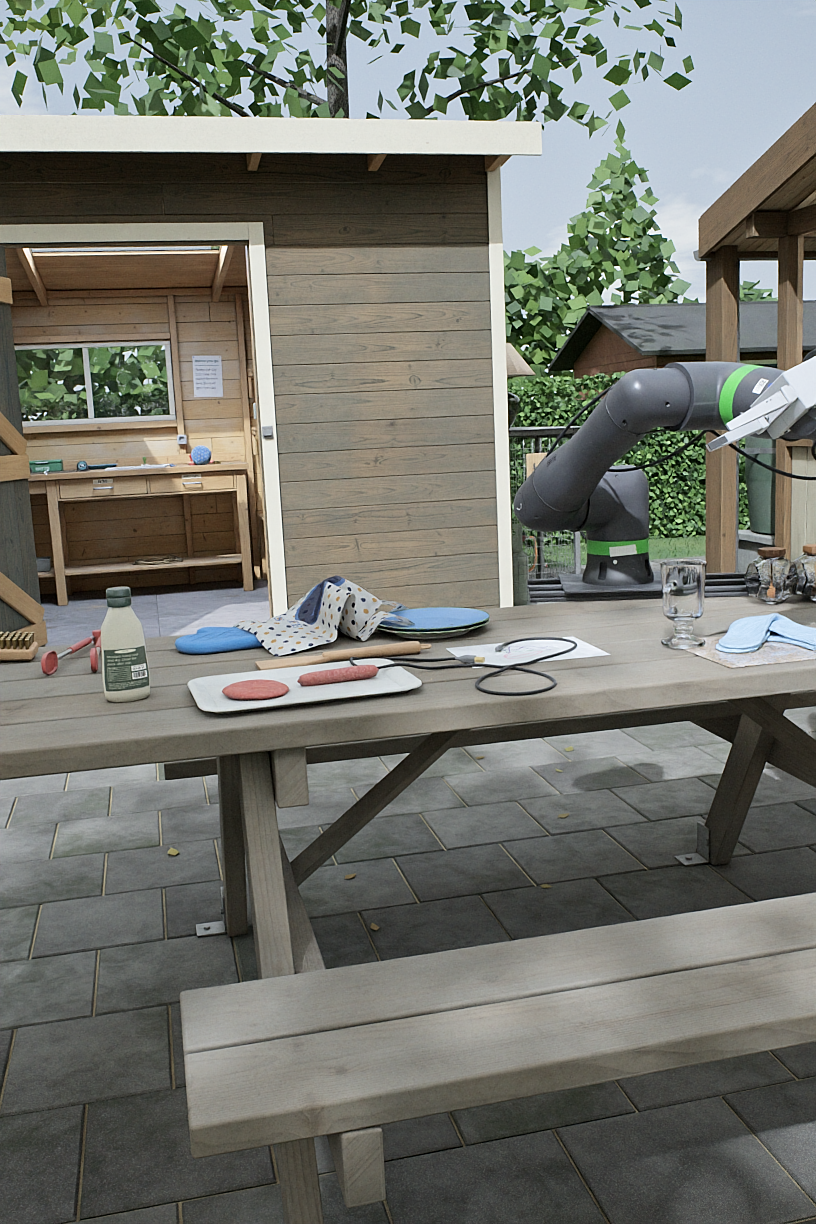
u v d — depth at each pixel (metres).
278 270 5.228
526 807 3.259
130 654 1.644
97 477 7.928
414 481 5.549
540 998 1.335
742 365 1.977
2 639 1.972
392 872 2.838
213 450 8.204
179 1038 2.100
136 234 5.042
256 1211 1.626
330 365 5.358
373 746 2.455
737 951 1.427
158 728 1.502
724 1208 1.585
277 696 1.620
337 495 5.470
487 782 3.498
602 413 2.012
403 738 2.469
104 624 1.638
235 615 6.804
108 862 2.988
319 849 1.921
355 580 5.562
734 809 2.659
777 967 1.381
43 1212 1.640
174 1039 2.098
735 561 6.032
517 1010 1.310
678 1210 1.586
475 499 5.640
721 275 5.750
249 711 1.570
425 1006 1.329
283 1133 1.142
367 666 1.710
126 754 1.461
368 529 5.534
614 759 3.674
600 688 1.610
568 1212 1.593
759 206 5.222
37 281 7.024
